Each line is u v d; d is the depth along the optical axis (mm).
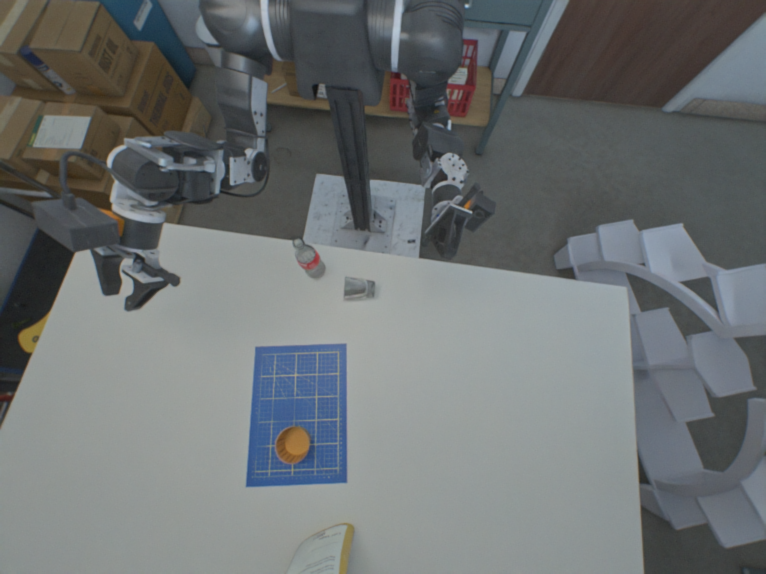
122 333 730
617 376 710
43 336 728
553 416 687
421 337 731
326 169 1766
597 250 1515
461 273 771
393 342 727
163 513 637
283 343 726
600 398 697
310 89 534
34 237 1474
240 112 524
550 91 1860
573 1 1416
